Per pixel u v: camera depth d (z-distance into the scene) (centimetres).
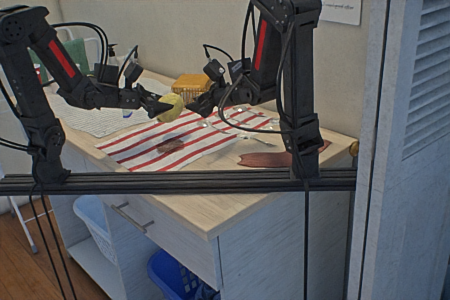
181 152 122.7
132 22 190.0
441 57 83.4
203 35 157.3
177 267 171.2
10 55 90.4
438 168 99.1
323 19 116.8
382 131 81.6
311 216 119.5
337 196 126.1
